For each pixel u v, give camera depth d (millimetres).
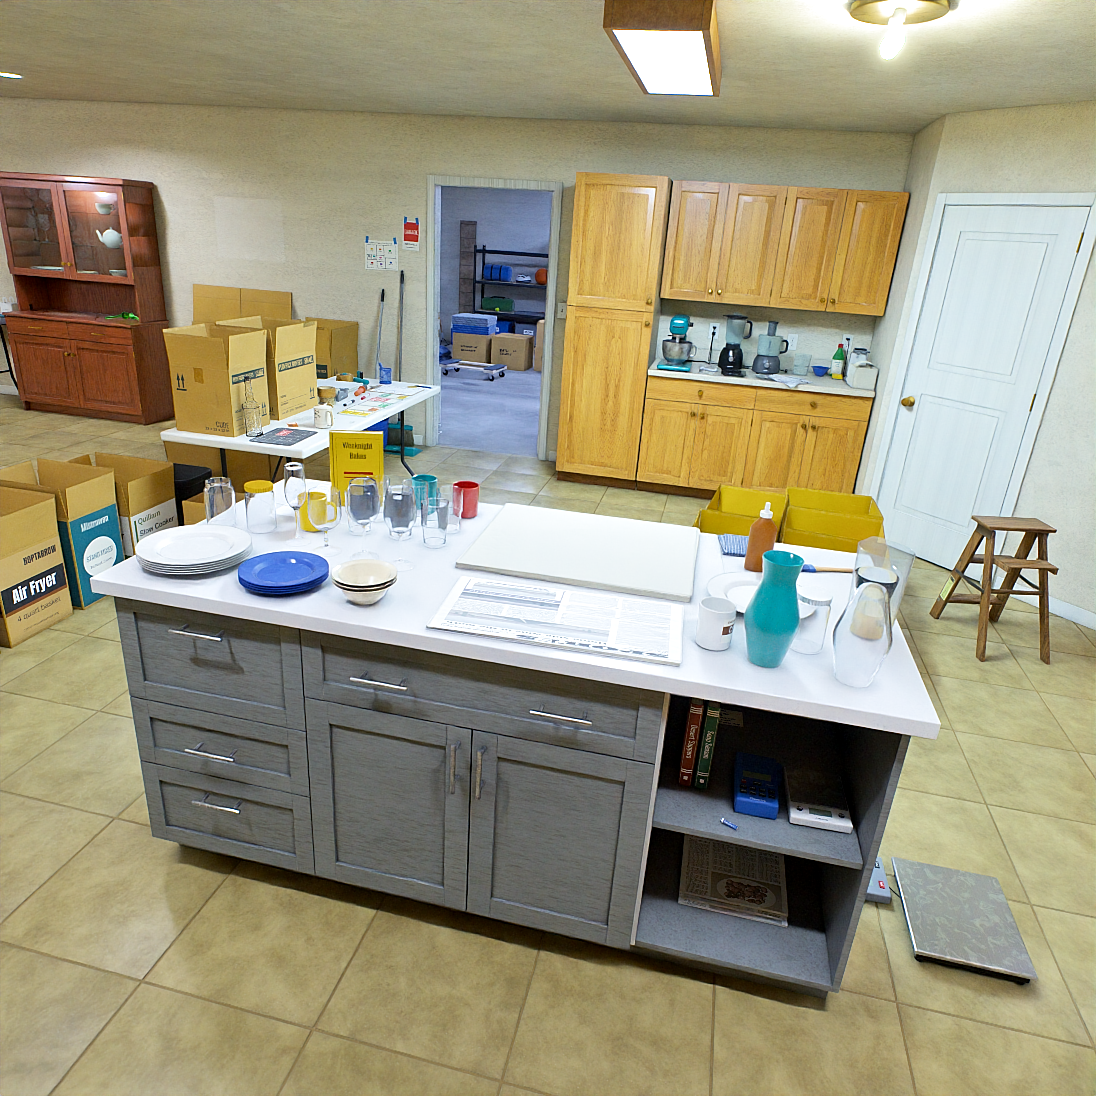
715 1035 1850
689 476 5613
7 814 2368
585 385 5552
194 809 2101
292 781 1973
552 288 5934
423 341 6325
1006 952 2065
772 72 3609
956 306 4440
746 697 1570
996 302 4252
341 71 4298
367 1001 1874
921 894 2235
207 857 2260
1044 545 3692
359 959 1979
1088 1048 1881
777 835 1785
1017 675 3567
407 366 6430
